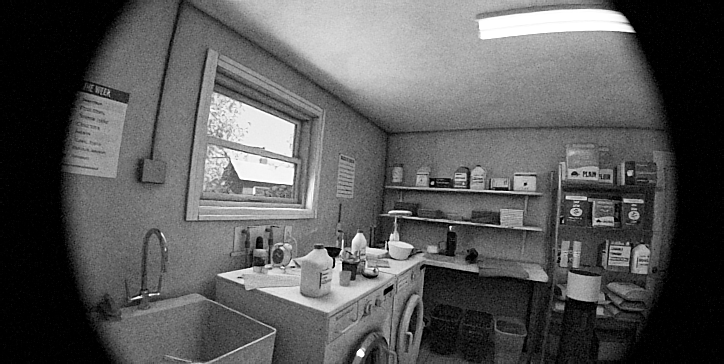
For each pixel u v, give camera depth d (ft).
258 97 5.615
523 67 5.174
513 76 5.600
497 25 3.770
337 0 3.814
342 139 8.163
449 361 7.595
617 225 6.633
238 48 4.784
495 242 9.137
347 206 8.618
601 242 7.666
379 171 10.683
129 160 3.344
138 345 3.034
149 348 3.163
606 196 7.184
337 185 8.027
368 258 6.123
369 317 4.287
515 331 8.117
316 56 5.531
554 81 5.537
